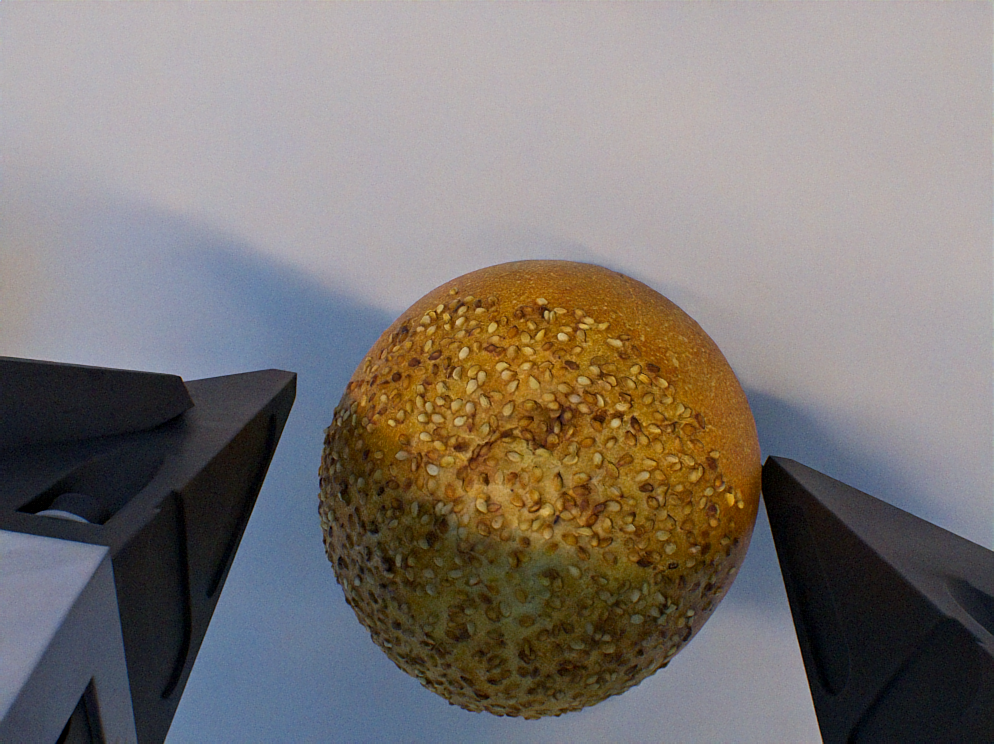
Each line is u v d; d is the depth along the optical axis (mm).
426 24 183
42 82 196
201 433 91
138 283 199
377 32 185
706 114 179
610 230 185
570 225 185
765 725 195
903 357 181
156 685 79
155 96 193
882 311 180
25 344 205
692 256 183
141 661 73
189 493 79
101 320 202
